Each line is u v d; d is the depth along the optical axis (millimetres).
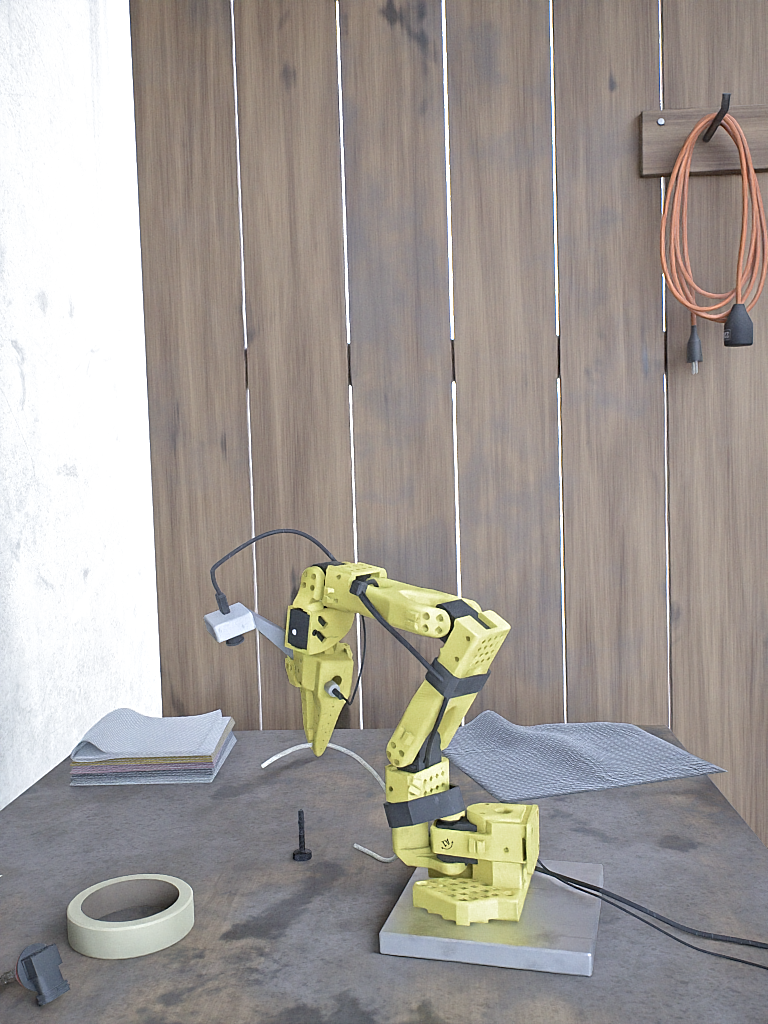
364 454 1624
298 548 1641
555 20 1561
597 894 797
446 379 1608
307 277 1611
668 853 915
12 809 1089
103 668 2132
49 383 1883
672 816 1007
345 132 1592
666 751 1219
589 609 1618
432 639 1637
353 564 864
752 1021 645
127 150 2398
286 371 1623
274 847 959
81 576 2019
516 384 1602
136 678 2354
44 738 1814
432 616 771
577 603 1619
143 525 2441
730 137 1533
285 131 1598
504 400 1605
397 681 1646
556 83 1567
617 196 1573
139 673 2378
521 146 1577
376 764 1207
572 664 1626
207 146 1607
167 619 1663
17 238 1758
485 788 1106
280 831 1000
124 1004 689
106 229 2230
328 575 839
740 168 1535
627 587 1612
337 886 868
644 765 1168
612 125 1566
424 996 687
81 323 2059
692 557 1603
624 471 1600
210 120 1604
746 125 1531
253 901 843
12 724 1684
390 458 1622
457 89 1577
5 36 1732
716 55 1549
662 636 1614
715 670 1612
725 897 823
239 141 1603
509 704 1637
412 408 1614
